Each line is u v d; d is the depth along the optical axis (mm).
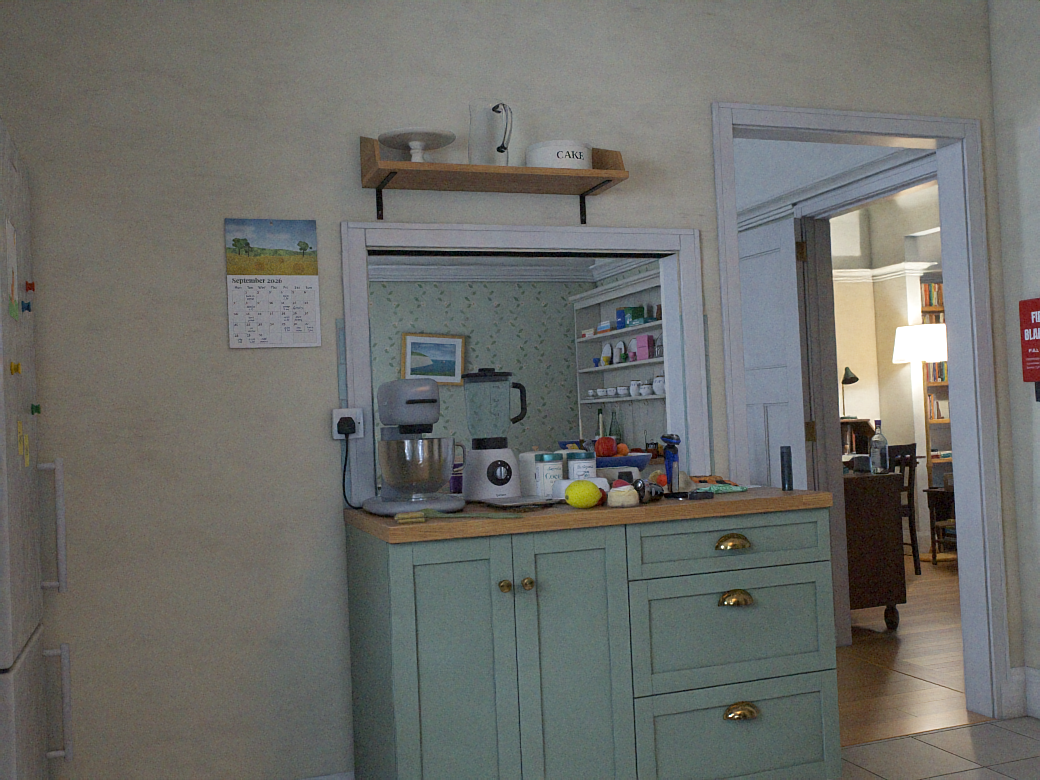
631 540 2569
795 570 2724
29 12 2708
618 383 6849
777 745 2695
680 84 3344
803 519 2738
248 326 2856
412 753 2366
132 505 2746
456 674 2416
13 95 2687
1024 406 3685
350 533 2834
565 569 2516
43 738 2548
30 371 2552
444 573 2415
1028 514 3685
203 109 2845
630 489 2589
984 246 3711
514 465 2911
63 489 2629
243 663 2825
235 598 2825
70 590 2689
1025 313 3617
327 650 2902
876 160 4274
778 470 5038
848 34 3571
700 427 3304
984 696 3699
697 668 2617
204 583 2799
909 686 4131
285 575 2871
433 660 2399
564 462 3036
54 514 2683
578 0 3235
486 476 2870
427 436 6785
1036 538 3654
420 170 2803
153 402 2773
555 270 7062
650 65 3310
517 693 2456
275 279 2886
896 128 3605
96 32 2760
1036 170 3600
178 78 2826
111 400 2739
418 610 2392
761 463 5139
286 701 2860
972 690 3753
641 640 2568
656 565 2590
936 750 3364
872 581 5099
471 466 2892
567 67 3213
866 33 3596
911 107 3649
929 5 3692
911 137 3644
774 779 2679
